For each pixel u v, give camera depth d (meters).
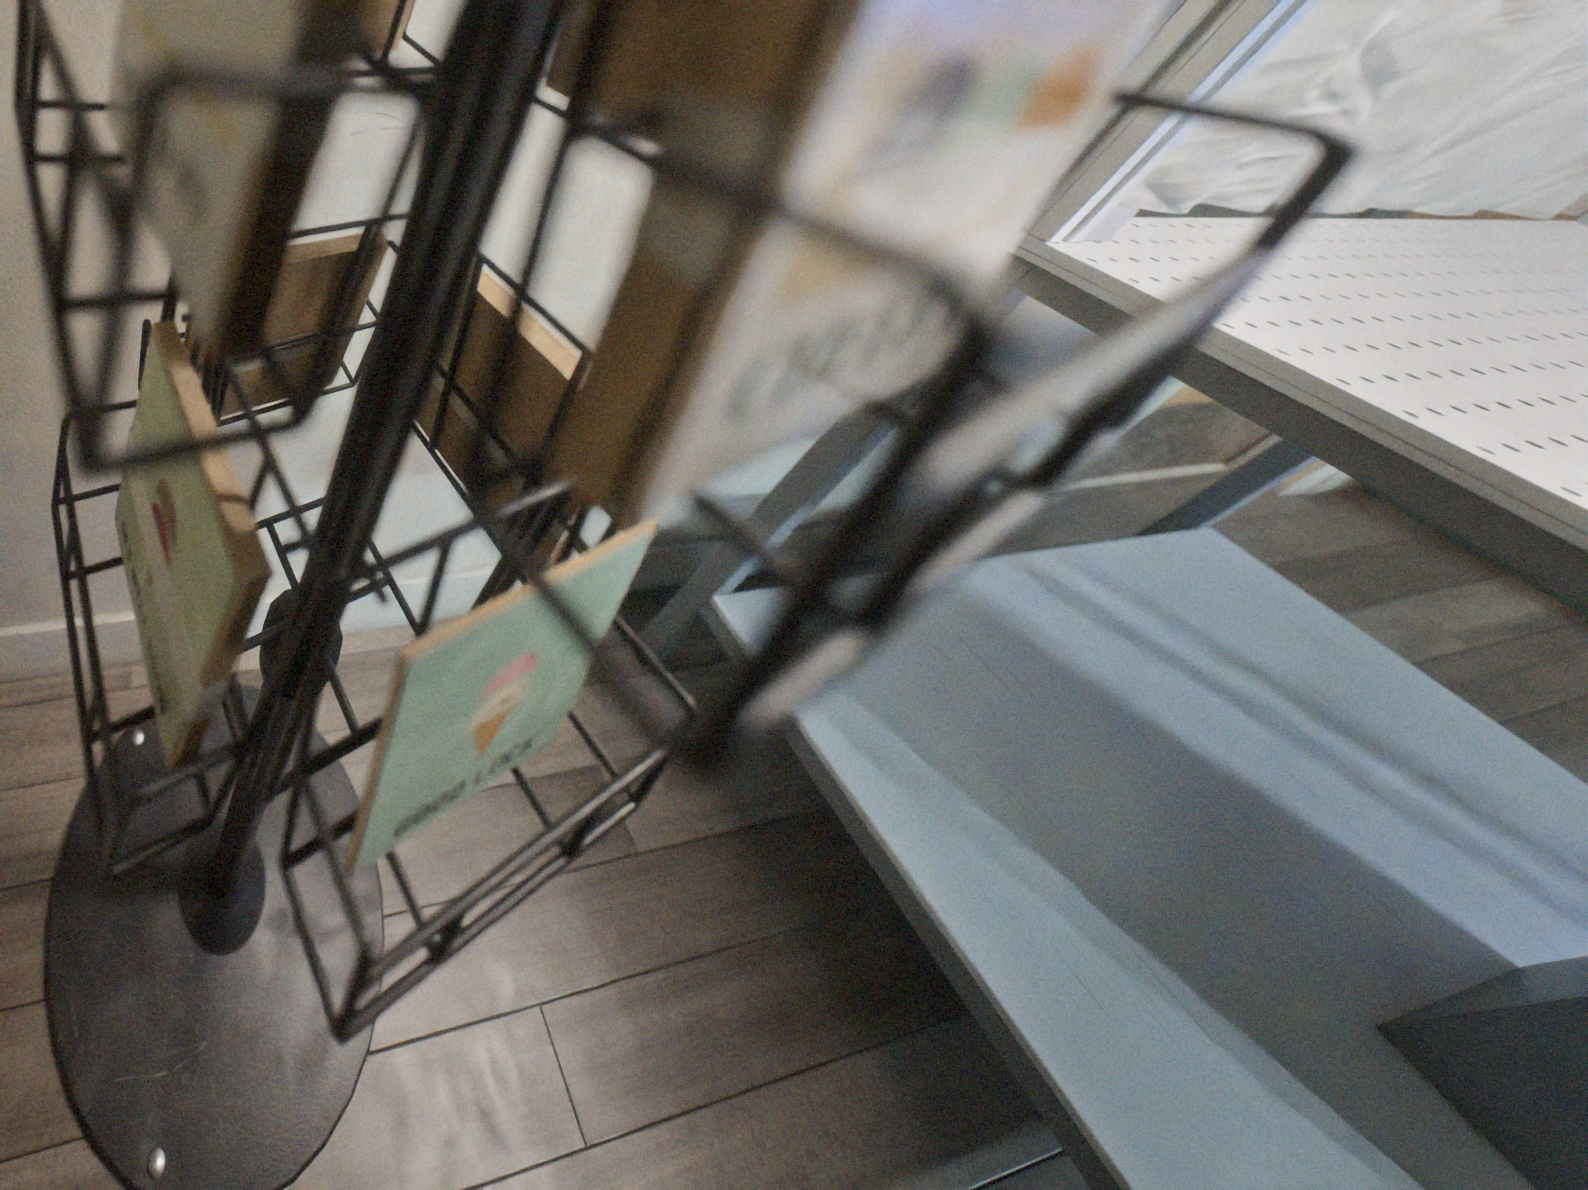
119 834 0.200
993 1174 0.598
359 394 0.161
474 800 0.790
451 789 0.238
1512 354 0.456
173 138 0.144
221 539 0.200
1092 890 0.621
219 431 0.111
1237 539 1.279
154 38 0.158
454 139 0.122
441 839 0.755
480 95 0.188
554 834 0.212
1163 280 0.492
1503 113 0.641
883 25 0.072
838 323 0.106
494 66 0.183
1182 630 0.867
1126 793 0.694
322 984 0.207
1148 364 0.104
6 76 0.414
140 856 0.228
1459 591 1.233
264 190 0.107
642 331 0.094
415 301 0.231
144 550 0.280
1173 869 0.642
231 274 0.115
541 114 0.504
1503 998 0.533
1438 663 1.098
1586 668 1.122
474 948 0.683
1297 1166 0.493
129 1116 0.564
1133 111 0.487
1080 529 1.255
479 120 0.192
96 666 0.238
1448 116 0.610
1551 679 1.096
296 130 0.103
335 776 0.784
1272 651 0.856
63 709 0.821
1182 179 0.597
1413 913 0.634
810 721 0.719
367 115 0.477
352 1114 0.586
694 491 0.109
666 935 0.709
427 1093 0.601
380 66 0.095
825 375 0.114
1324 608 0.922
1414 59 0.561
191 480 0.226
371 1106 0.591
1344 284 0.524
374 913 0.688
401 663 0.175
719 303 0.085
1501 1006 0.515
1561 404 0.407
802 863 0.775
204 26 0.126
